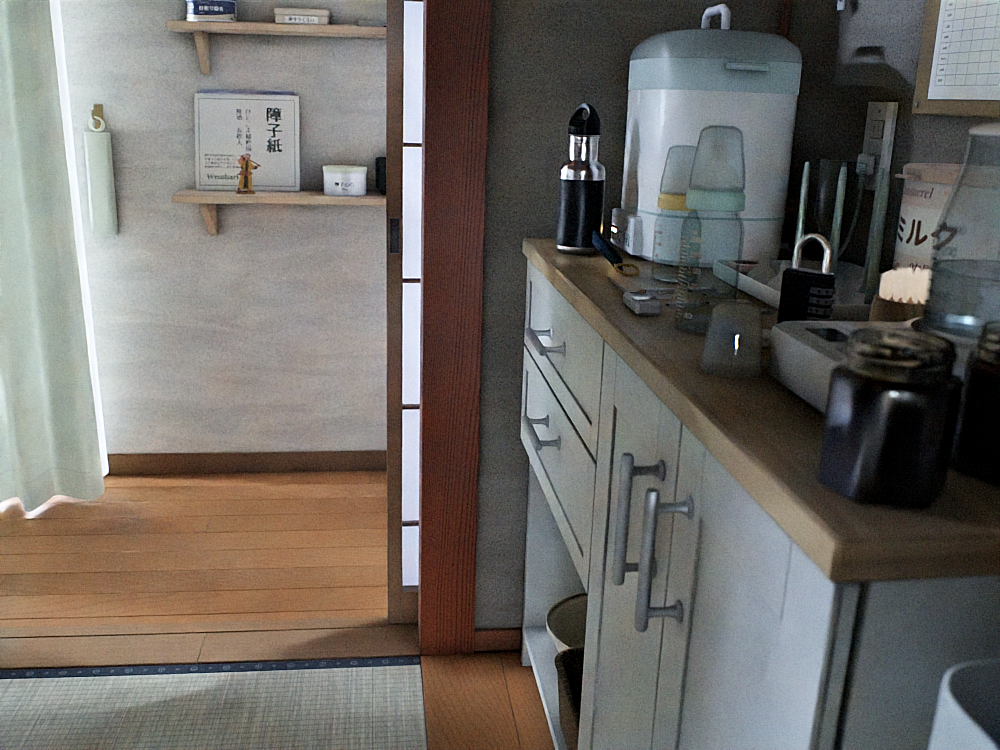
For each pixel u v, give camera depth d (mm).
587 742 1154
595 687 1121
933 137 1173
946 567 519
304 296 2579
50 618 1915
